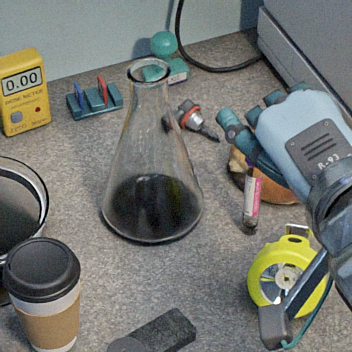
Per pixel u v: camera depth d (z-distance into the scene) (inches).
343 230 19.62
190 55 40.93
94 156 37.06
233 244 32.80
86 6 38.70
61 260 27.83
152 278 32.19
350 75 32.19
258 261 29.26
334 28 32.42
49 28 39.03
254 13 41.40
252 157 23.63
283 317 21.09
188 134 37.24
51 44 39.67
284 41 37.01
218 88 39.05
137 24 40.11
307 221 21.05
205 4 40.29
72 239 34.00
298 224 30.95
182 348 29.95
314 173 21.31
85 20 39.22
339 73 32.98
